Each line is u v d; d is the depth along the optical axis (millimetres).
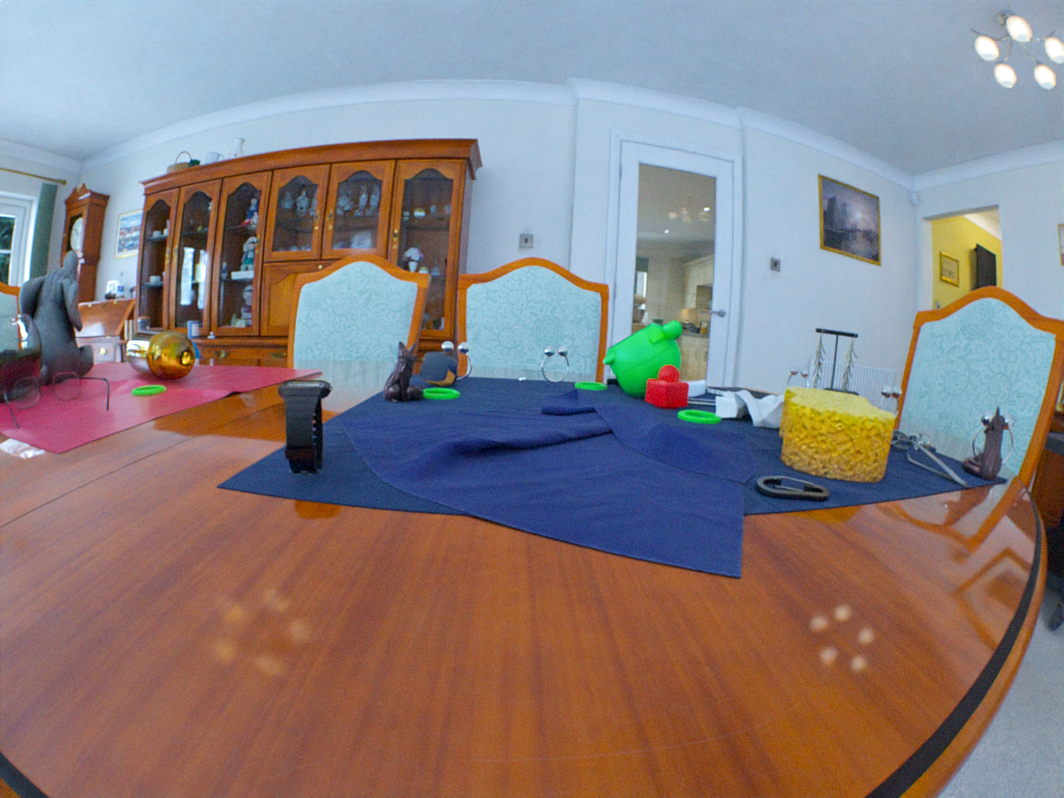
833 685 99
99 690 58
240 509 198
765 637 130
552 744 89
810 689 99
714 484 290
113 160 2205
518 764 82
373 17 1575
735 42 1632
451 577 169
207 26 1241
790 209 2535
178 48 1314
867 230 2575
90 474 187
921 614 122
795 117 2251
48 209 1824
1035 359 421
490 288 1177
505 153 2545
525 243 2648
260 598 131
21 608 63
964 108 1298
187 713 69
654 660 123
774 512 243
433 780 74
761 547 200
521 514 232
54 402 329
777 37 1481
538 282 1193
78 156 1955
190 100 1925
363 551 180
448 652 123
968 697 70
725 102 2306
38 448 195
